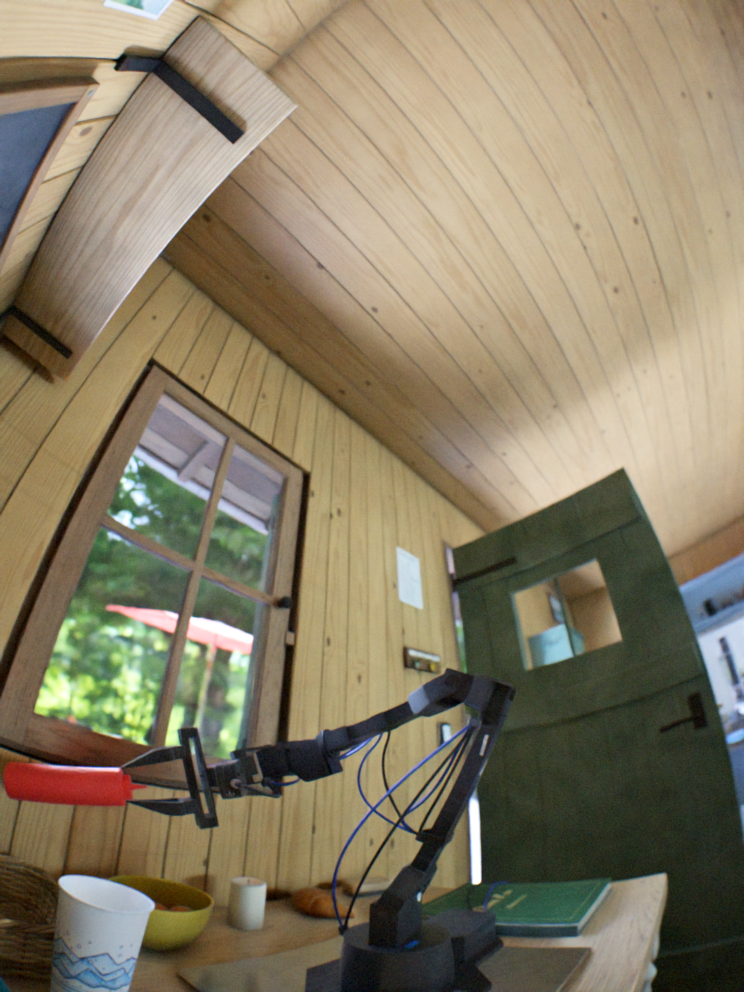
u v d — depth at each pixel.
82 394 0.778
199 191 0.484
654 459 1.780
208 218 1.143
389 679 1.003
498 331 1.353
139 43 0.302
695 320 1.233
